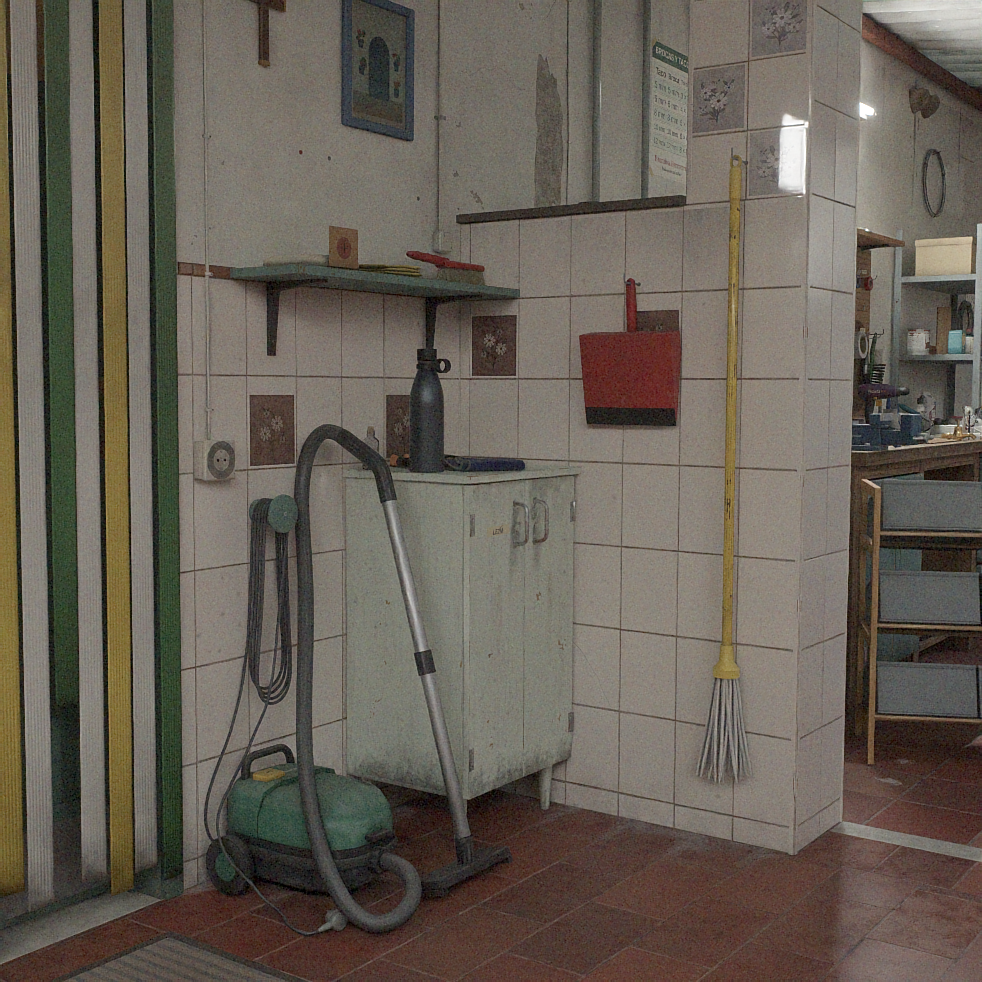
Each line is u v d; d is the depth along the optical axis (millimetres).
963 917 2664
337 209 3069
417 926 2604
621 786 3268
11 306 2354
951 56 6276
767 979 2379
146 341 2611
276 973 2383
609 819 3260
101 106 2491
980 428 5787
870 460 4183
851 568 4238
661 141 4311
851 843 3097
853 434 4307
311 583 2897
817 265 2967
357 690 3147
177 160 2675
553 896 2763
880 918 2657
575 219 3254
